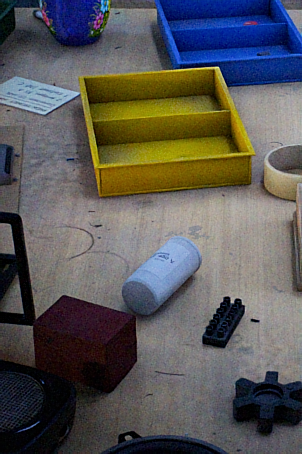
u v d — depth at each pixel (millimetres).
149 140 1519
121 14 1896
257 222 1363
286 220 1367
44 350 1111
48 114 1590
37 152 1499
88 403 1088
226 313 1195
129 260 1291
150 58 1752
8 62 1733
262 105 1623
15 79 1677
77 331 1093
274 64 1671
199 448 956
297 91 1663
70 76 1694
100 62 1737
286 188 1401
